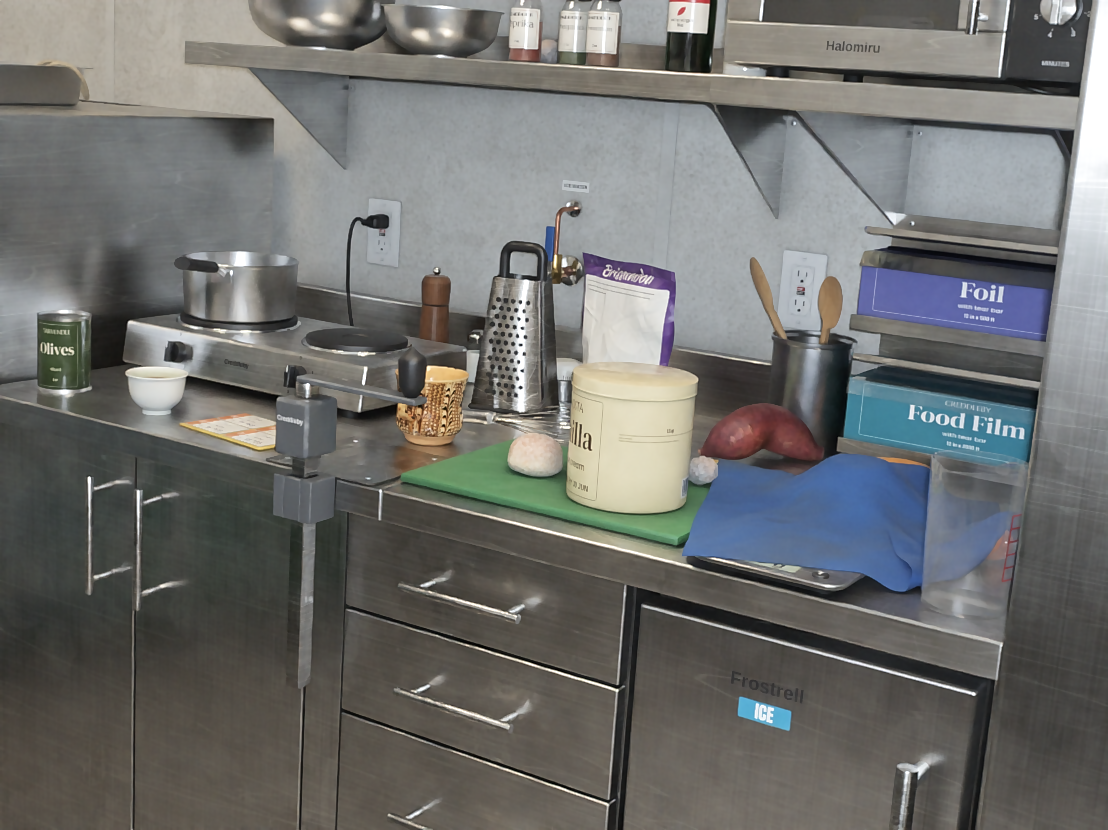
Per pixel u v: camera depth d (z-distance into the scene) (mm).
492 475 1894
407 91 2596
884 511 1772
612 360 2162
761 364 2290
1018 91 2049
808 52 1760
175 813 2161
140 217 2468
